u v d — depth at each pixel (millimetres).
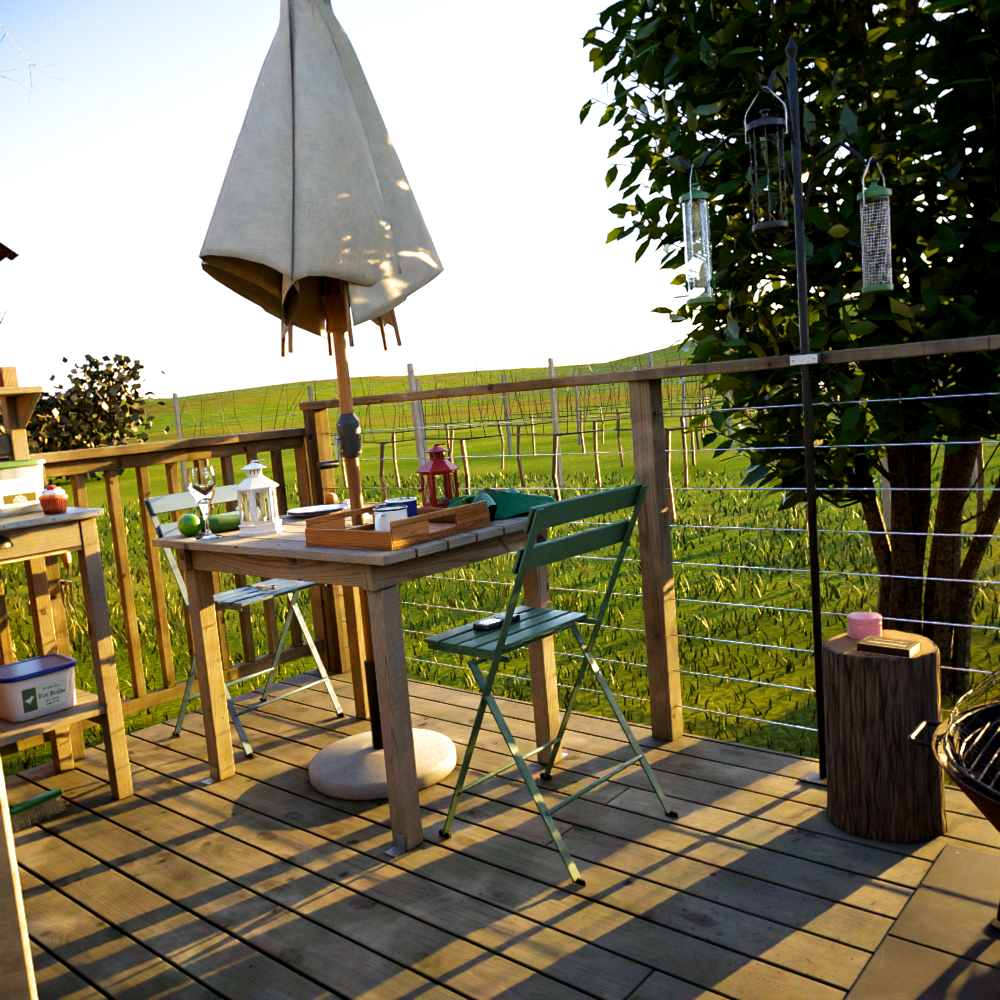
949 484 3029
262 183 2220
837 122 2618
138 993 1718
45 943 1914
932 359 2629
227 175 2236
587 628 4110
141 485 3139
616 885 1952
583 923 1823
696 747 2647
